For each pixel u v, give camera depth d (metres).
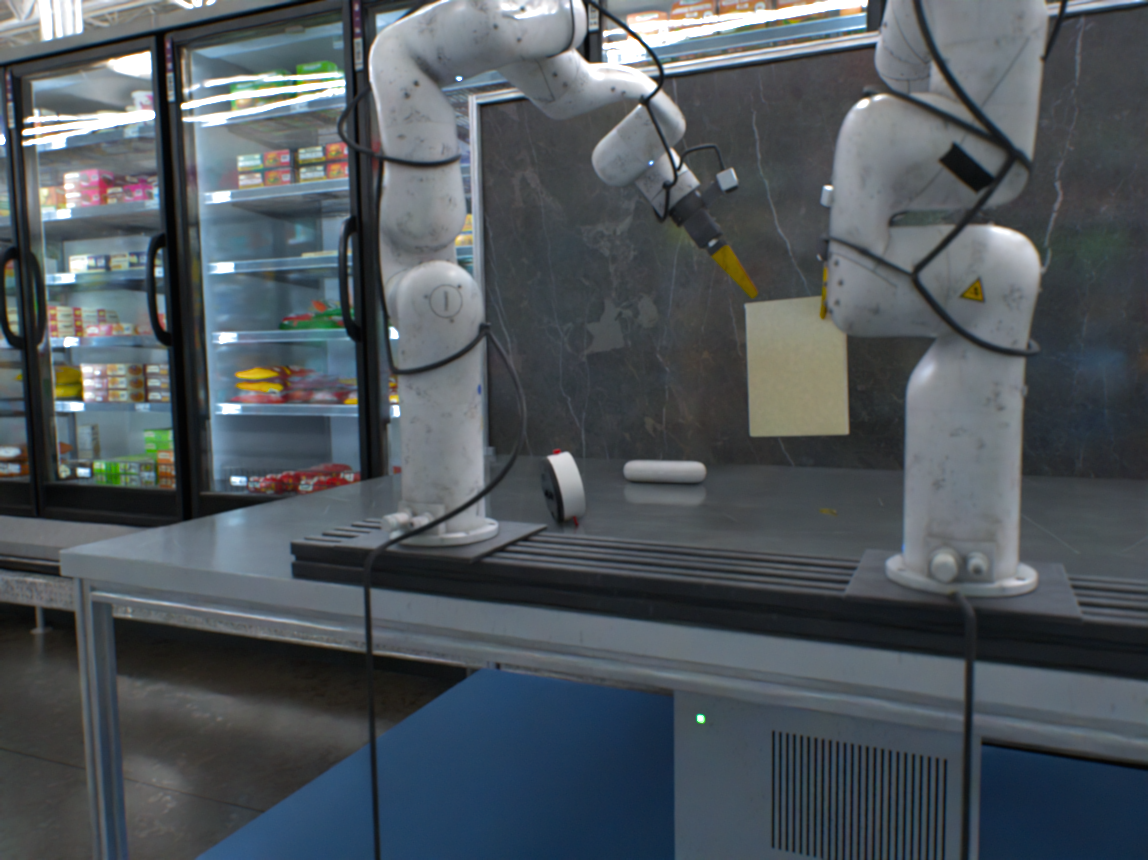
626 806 1.524
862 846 1.232
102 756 1.199
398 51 0.966
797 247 1.835
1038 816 1.470
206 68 3.158
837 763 1.236
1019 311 0.725
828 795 1.245
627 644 0.842
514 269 2.115
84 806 2.002
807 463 1.867
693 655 0.815
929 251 0.728
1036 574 0.766
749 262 1.879
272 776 2.128
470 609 0.913
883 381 1.788
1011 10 0.676
